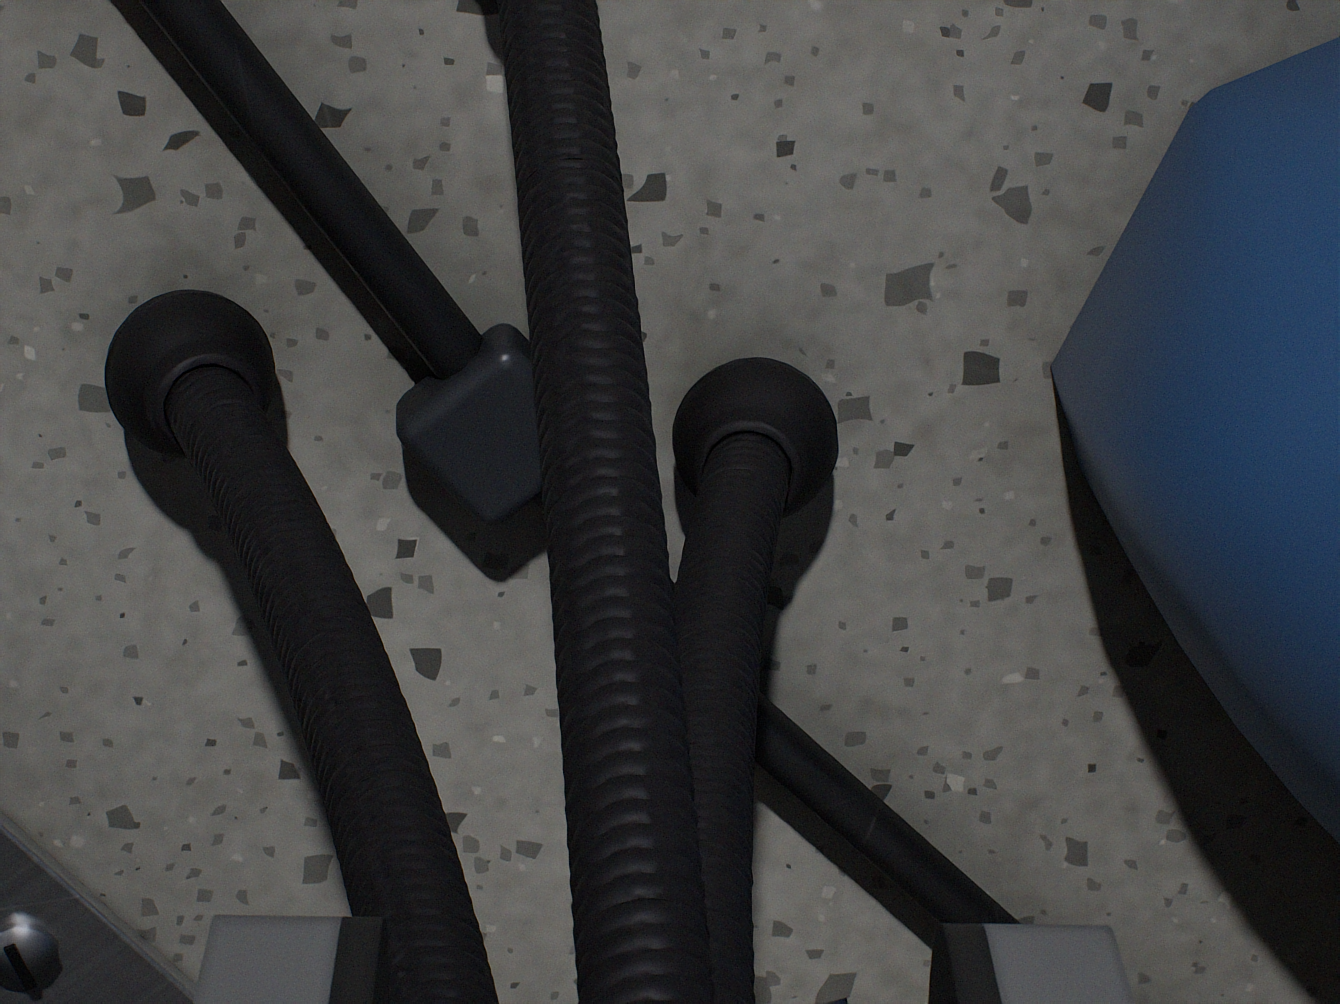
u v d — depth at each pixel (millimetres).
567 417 173
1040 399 252
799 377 243
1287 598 227
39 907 264
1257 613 231
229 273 242
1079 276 247
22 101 235
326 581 199
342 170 234
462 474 242
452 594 256
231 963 131
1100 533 258
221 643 257
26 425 247
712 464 235
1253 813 271
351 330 245
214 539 252
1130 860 273
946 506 256
